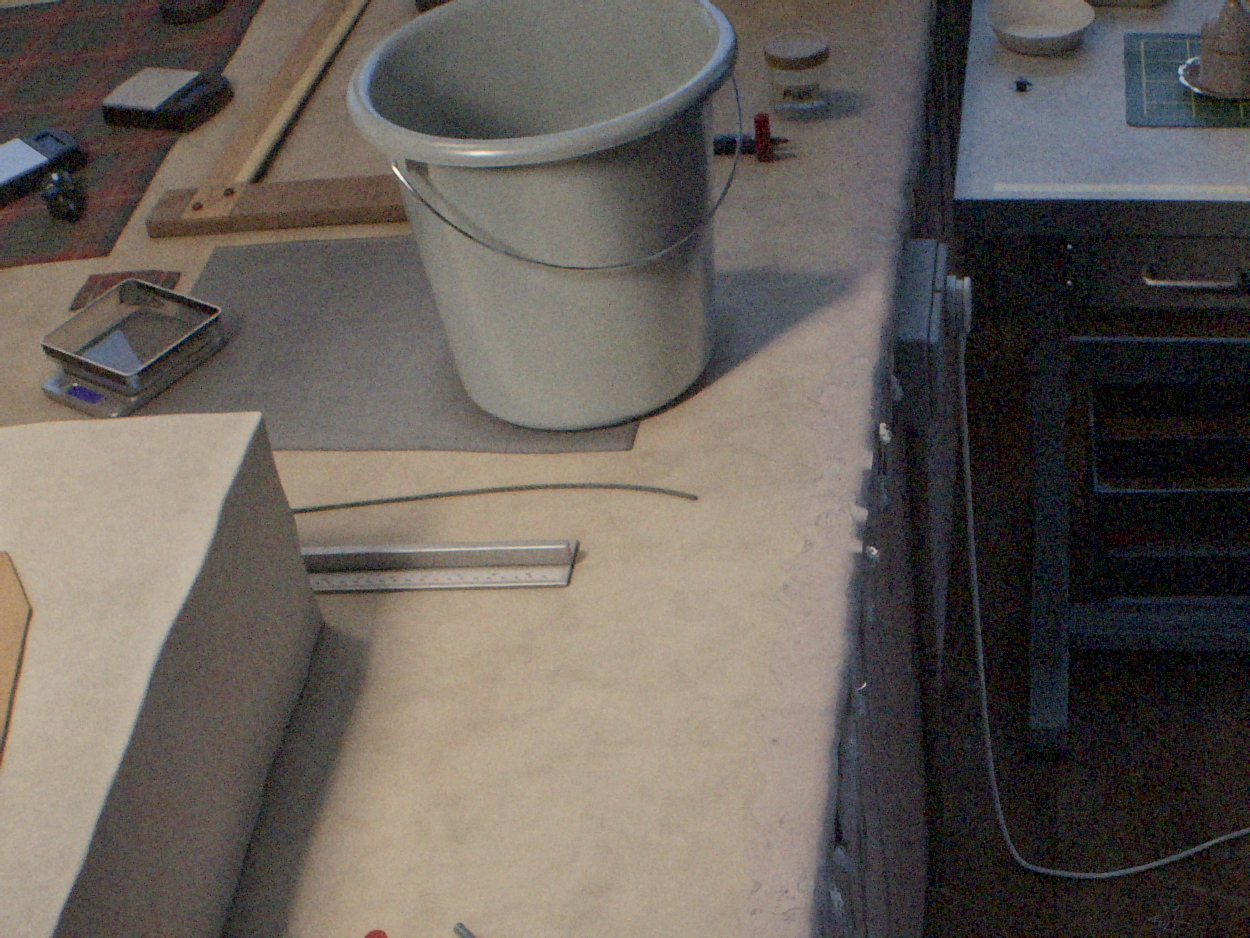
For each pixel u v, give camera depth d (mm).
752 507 1529
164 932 1170
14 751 1117
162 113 1955
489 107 1584
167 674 1179
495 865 1299
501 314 1499
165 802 1174
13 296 1777
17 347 1718
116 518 1253
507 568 1484
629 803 1332
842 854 1341
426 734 1378
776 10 2089
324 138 1941
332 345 1689
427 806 1334
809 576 1472
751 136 1873
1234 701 2678
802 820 1313
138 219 1855
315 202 1818
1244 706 2672
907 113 1924
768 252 1765
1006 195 2014
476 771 1354
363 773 1355
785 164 1867
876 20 2066
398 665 1424
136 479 1279
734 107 1945
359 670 1422
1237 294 2096
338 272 1767
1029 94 2156
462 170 1399
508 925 1267
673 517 1524
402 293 1738
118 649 1169
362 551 1476
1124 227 2029
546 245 1446
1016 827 2538
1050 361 2308
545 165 1394
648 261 1494
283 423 1617
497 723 1384
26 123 2008
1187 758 2611
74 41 2138
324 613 1463
